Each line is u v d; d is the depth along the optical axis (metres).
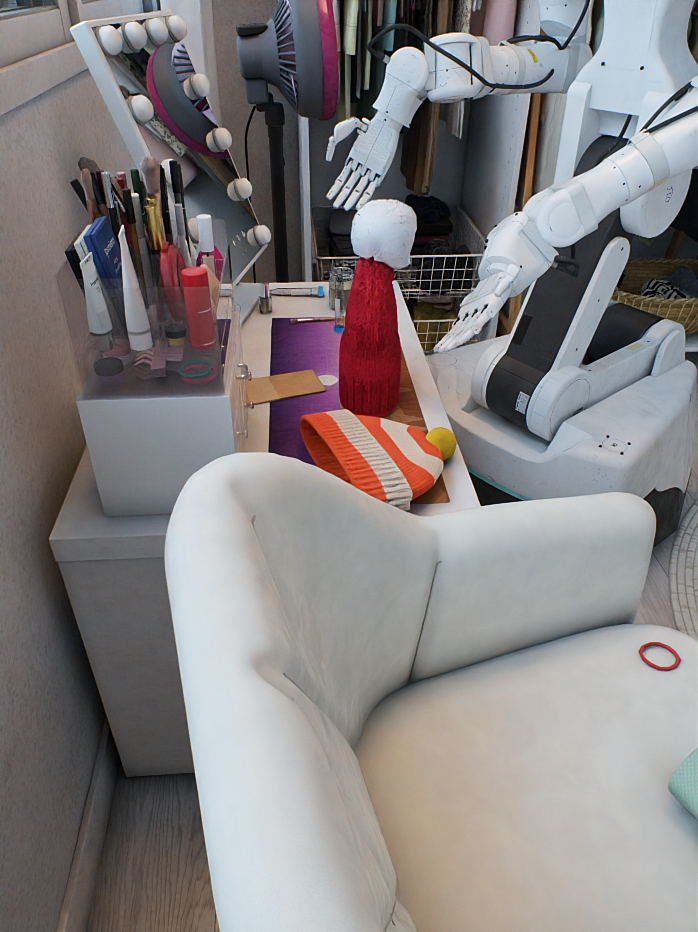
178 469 0.843
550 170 1.746
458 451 1.002
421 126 2.027
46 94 0.987
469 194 2.325
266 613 0.419
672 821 0.639
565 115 1.273
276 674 0.389
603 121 1.279
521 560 0.750
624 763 0.686
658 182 1.105
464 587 0.740
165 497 0.867
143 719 1.071
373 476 0.851
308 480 0.586
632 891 0.594
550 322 1.363
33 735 0.852
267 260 2.577
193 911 1.005
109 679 1.010
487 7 1.765
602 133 1.297
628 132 1.257
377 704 0.760
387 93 1.248
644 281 2.343
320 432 0.922
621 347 1.581
